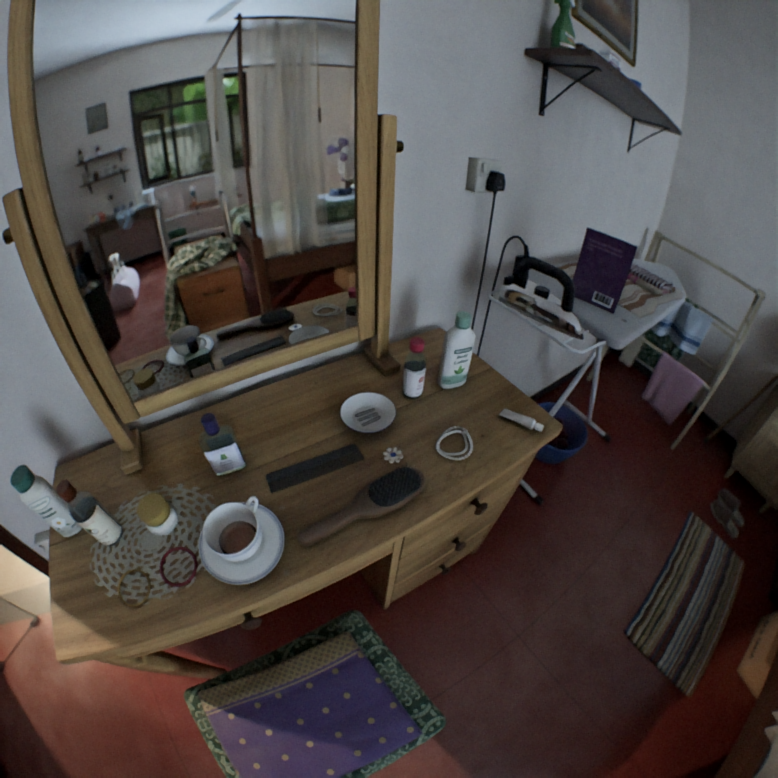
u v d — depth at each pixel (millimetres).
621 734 529
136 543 442
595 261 706
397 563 675
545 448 1463
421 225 747
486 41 493
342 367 802
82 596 347
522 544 1160
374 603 1007
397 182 647
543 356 1516
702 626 737
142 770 413
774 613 562
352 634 589
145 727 547
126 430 548
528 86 615
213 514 444
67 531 411
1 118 178
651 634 787
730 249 1154
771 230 871
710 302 1387
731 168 935
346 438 641
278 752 356
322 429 656
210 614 378
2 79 135
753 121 659
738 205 1000
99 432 592
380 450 621
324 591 1033
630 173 1063
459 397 731
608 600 938
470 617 960
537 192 866
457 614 971
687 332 1328
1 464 452
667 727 479
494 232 878
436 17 420
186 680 722
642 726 524
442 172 682
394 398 726
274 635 898
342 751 372
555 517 1239
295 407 699
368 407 693
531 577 1054
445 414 692
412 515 522
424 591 1040
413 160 630
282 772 322
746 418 1311
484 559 1124
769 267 961
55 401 494
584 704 658
